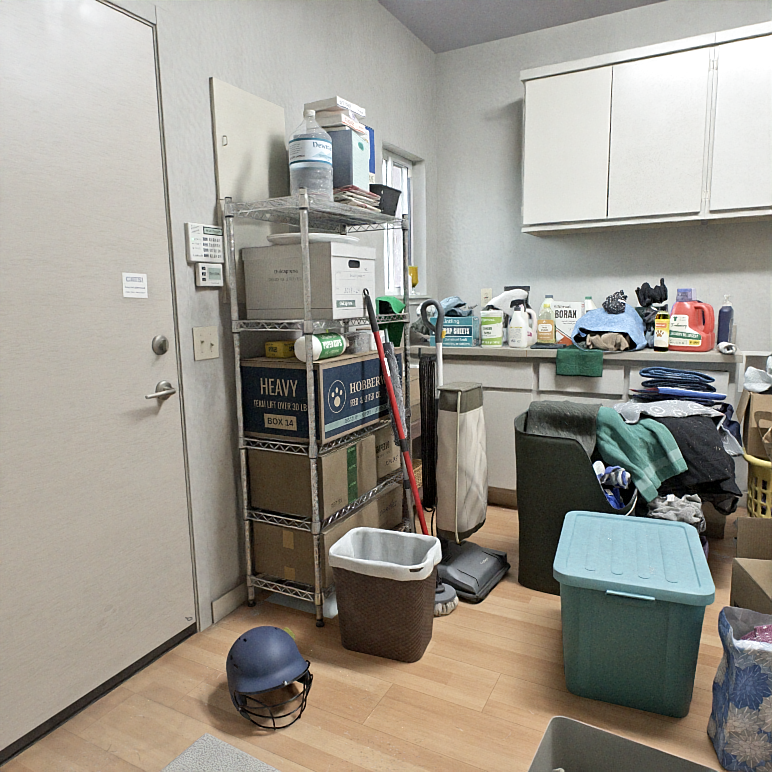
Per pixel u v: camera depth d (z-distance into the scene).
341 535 2.224
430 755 1.522
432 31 3.363
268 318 2.160
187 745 1.574
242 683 1.643
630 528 1.976
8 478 1.491
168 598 1.978
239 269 2.177
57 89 1.551
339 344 2.157
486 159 3.620
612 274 3.374
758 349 3.090
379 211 2.384
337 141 2.176
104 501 1.741
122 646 1.824
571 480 2.214
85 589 1.700
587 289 3.449
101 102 1.666
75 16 1.585
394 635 1.901
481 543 2.812
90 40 1.627
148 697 1.768
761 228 3.010
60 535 1.623
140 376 1.832
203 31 1.985
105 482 1.741
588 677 1.705
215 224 2.080
